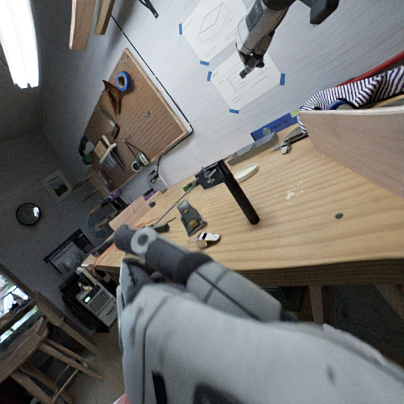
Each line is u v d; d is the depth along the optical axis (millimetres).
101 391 1180
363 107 394
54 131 1924
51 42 1158
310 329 51
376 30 481
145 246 103
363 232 163
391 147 143
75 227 2181
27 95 1521
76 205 2252
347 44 520
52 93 1523
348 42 516
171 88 955
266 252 239
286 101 730
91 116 1379
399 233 138
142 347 62
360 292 546
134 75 980
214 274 77
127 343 68
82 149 1646
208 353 51
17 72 790
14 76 810
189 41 758
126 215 991
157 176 1390
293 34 571
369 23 480
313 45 562
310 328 52
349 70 552
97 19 773
